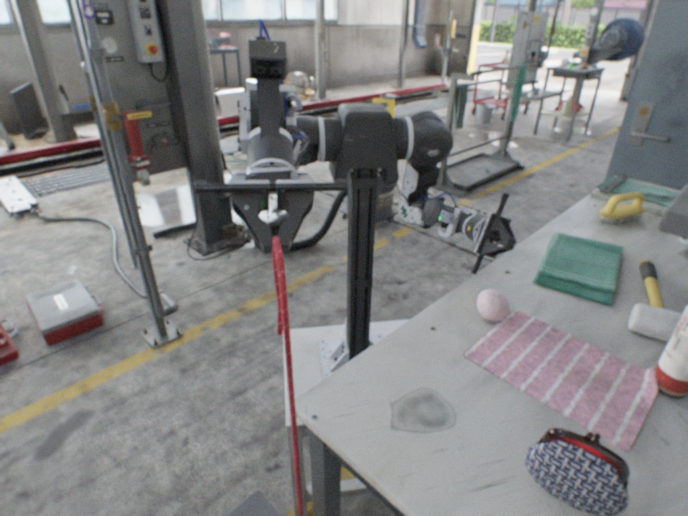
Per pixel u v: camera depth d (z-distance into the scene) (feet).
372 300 8.067
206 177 9.079
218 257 9.339
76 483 4.816
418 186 3.538
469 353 2.512
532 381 2.328
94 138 16.064
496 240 2.864
